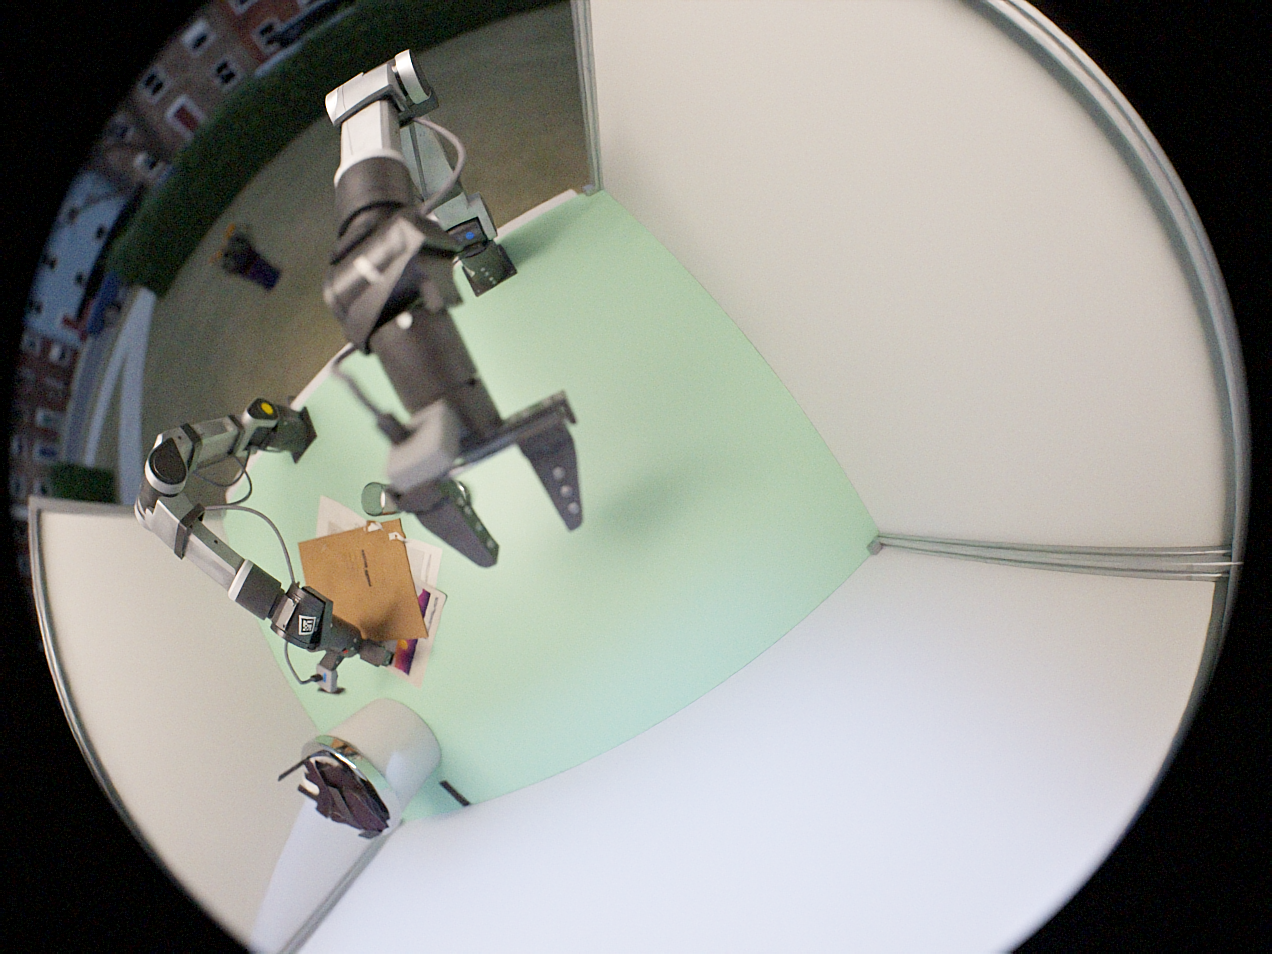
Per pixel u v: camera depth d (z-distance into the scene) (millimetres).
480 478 526
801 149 231
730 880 155
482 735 470
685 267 571
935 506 356
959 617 257
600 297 565
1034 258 113
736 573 509
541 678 487
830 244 289
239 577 232
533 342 554
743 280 461
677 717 464
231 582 228
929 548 377
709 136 305
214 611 373
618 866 220
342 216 141
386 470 140
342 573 498
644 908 152
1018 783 71
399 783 323
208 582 391
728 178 337
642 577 509
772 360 532
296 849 176
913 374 294
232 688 315
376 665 394
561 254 577
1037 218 93
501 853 287
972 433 254
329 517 514
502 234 588
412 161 282
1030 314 140
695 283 569
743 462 530
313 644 309
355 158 134
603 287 567
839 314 344
